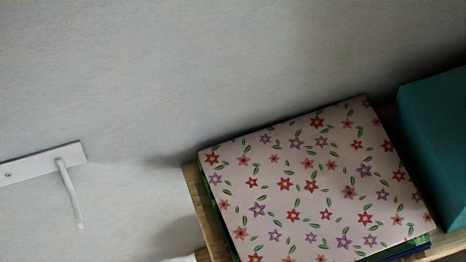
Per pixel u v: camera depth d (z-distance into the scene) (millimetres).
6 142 841
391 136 1032
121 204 1063
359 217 932
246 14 786
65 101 813
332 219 931
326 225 927
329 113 999
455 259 1247
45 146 874
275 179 955
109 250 1185
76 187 980
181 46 797
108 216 1082
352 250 911
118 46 763
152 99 864
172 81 846
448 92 949
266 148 976
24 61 734
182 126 936
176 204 1120
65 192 982
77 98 815
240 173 959
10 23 682
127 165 974
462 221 943
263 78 902
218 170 961
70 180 939
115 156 945
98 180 983
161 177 1032
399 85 1028
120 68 795
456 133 922
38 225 1037
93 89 811
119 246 1184
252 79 896
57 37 720
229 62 851
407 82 1028
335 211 935
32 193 957
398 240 917
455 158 906
